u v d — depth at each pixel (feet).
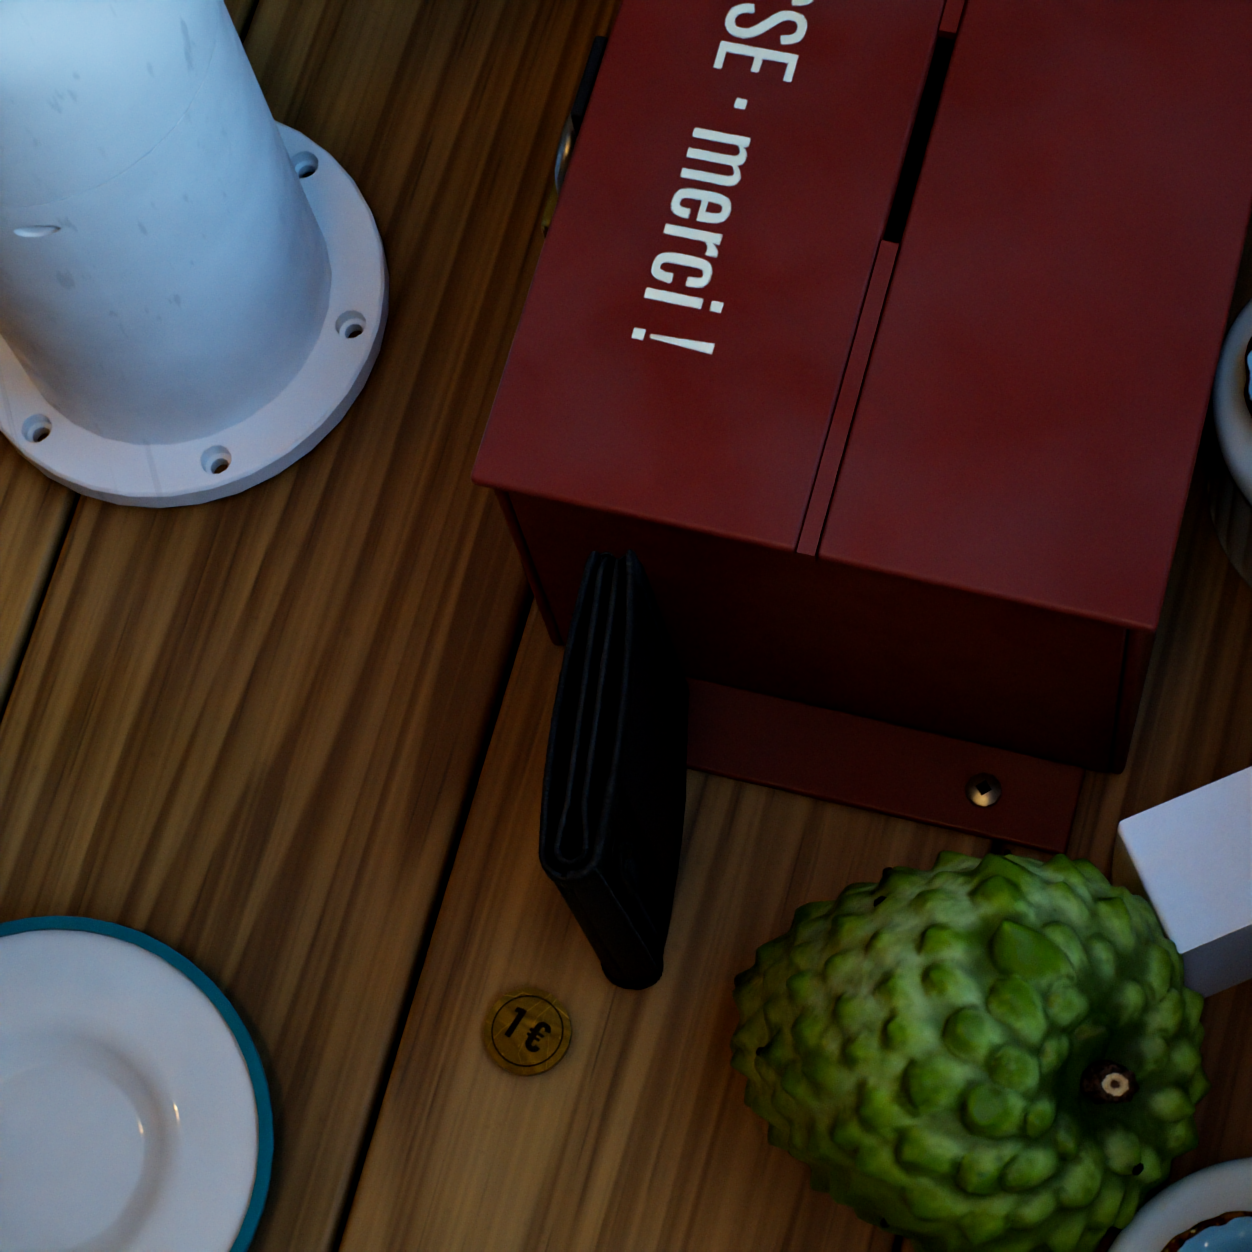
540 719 2.782
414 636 2.822
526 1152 2.647
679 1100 2.648
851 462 2.392
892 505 2.376
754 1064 2.475
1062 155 2.464
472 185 2.978
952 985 2.279
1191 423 2.373
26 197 2.423
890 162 2.479
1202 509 2.784
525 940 2.712
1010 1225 2.305
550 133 2.989
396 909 2.734
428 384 2.909
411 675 2.809
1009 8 2.516
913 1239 2.383
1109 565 2.340
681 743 2.712
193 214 2.554
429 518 2.861
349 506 2.874
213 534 2.879
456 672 2.806
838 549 2.368
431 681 2.805
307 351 2.887
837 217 2.466
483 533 2.850
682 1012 2.675
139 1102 2.676
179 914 2.754
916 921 2.342
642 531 2.452
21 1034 2.694
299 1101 2.683
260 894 2.752
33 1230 2.651
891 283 2.442
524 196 2.968
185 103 2.443
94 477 2.875
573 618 2.357
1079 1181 2.300
